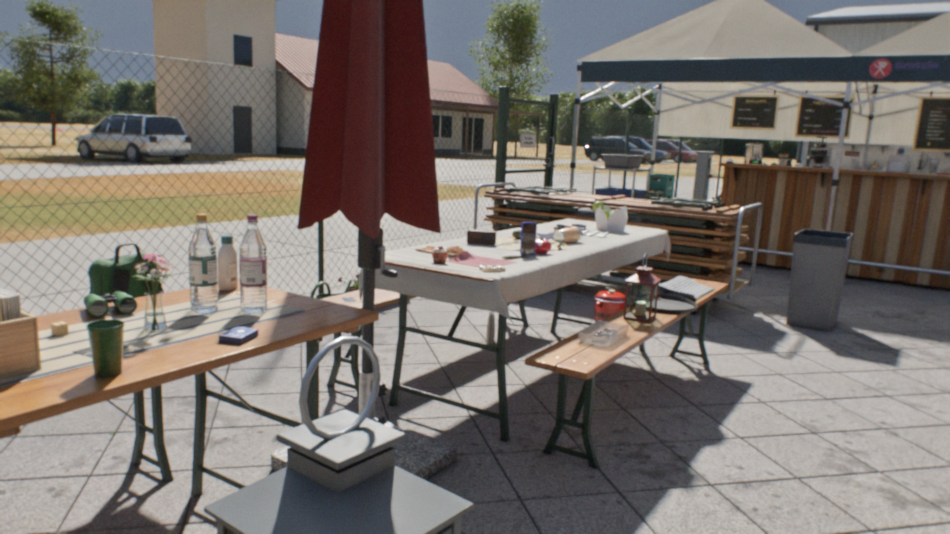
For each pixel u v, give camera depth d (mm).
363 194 2453
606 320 3450
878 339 5116
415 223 2560
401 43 2467
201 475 2582
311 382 2147
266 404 3473
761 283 7012
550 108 8309
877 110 9301
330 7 2437
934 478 2969
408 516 504
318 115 2485
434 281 2981
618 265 3907
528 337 4809
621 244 3921
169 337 1902
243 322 2076
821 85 9617
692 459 3063
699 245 5512
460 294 2909
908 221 7064
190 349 1816
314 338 2036
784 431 3400
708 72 7600
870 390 4026
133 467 2788
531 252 3440
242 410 3388
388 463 525
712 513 2622
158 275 1891
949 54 6404
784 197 7676
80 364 1667
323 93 2477
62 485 2628
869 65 6765
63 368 1635
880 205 7181
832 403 3797
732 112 10197
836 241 5133
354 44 2446
